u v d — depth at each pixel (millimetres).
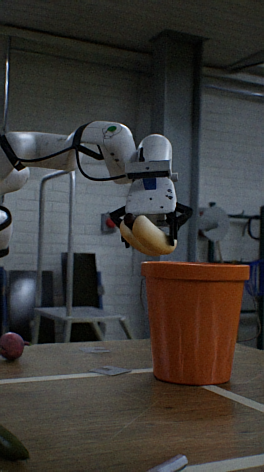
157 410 1101
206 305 1289
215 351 1308
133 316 4435
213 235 4169
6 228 1597
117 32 4040
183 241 4149
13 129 4020
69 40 4129
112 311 4356
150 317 1372
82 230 4248
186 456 860
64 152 1317
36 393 1200
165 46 3991
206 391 1262
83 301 3958
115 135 1230
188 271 1276
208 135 4740
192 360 1301
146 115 4485
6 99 3945
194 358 1301
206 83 4660
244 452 885
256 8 3570
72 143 1279
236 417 1071
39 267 3338
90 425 995
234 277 1298
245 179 4907
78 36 4140
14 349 1516
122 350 1737
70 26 3957
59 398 1166
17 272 3796
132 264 4431
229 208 4834
